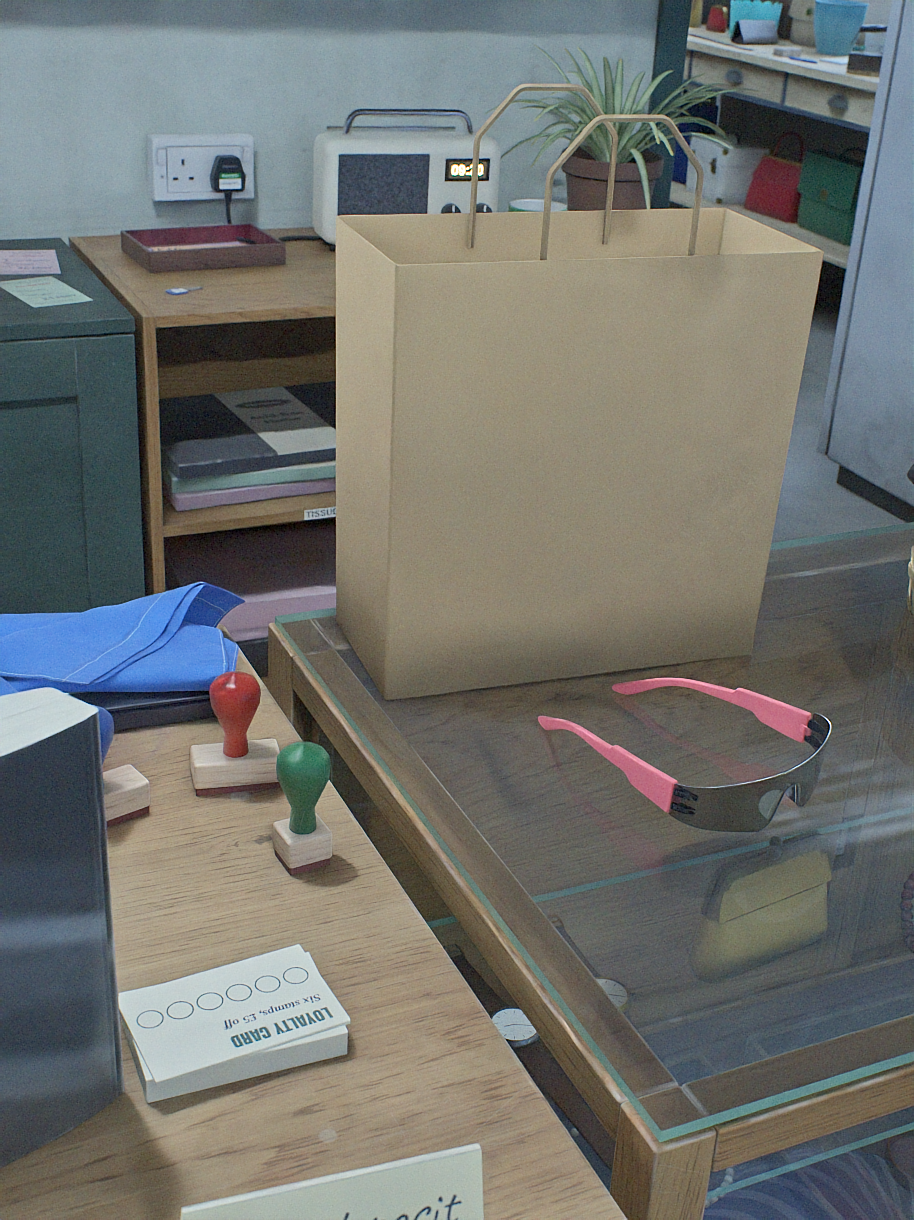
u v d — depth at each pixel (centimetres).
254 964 67.8
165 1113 61.6
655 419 89.7
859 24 523.3
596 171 219.5
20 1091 57.9
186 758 85.4
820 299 573.5
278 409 217.1
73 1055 59.2
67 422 184.2
